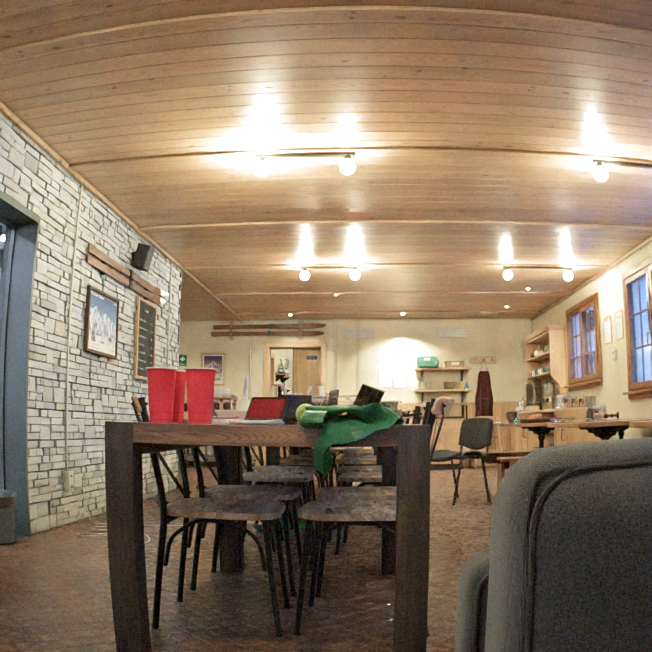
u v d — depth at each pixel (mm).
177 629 2153
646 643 520
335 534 4398
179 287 7441
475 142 4031
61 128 3650
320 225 5823
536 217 5544
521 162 4323
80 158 4154
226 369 11205
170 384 1873
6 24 2434
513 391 10946
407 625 1681
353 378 11094
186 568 3196
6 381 3758
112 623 2136
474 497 6417
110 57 2892
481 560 816
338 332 11210
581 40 2707
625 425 4244
